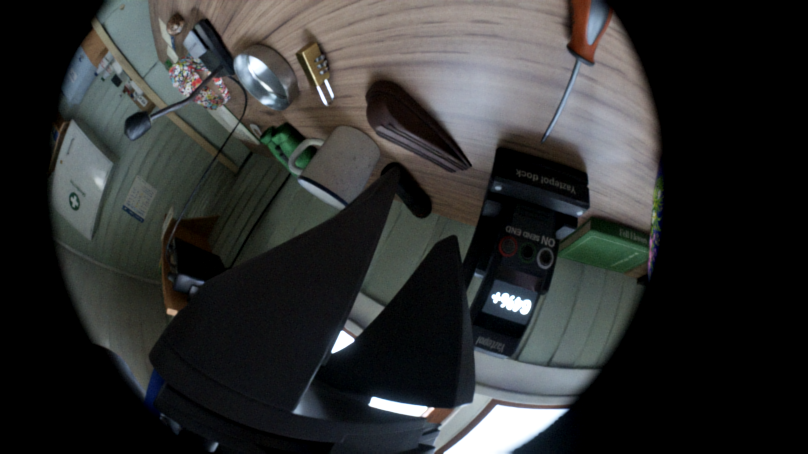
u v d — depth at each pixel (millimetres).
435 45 96
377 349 62
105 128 407
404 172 261
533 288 84
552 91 65
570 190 81
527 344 146
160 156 832
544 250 93
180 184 999
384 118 145
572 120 65
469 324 51
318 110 243
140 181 722
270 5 110
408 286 81
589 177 76
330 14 106
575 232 126
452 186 233
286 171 681
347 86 176
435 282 71
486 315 93
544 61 56
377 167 306
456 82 112
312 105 239
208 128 698
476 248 133
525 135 106
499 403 111
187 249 391
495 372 143
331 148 226
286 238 509
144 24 232
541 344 128
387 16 92
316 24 119
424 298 69
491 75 90
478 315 97
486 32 68
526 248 102
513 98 91
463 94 117
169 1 99
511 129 112
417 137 152
